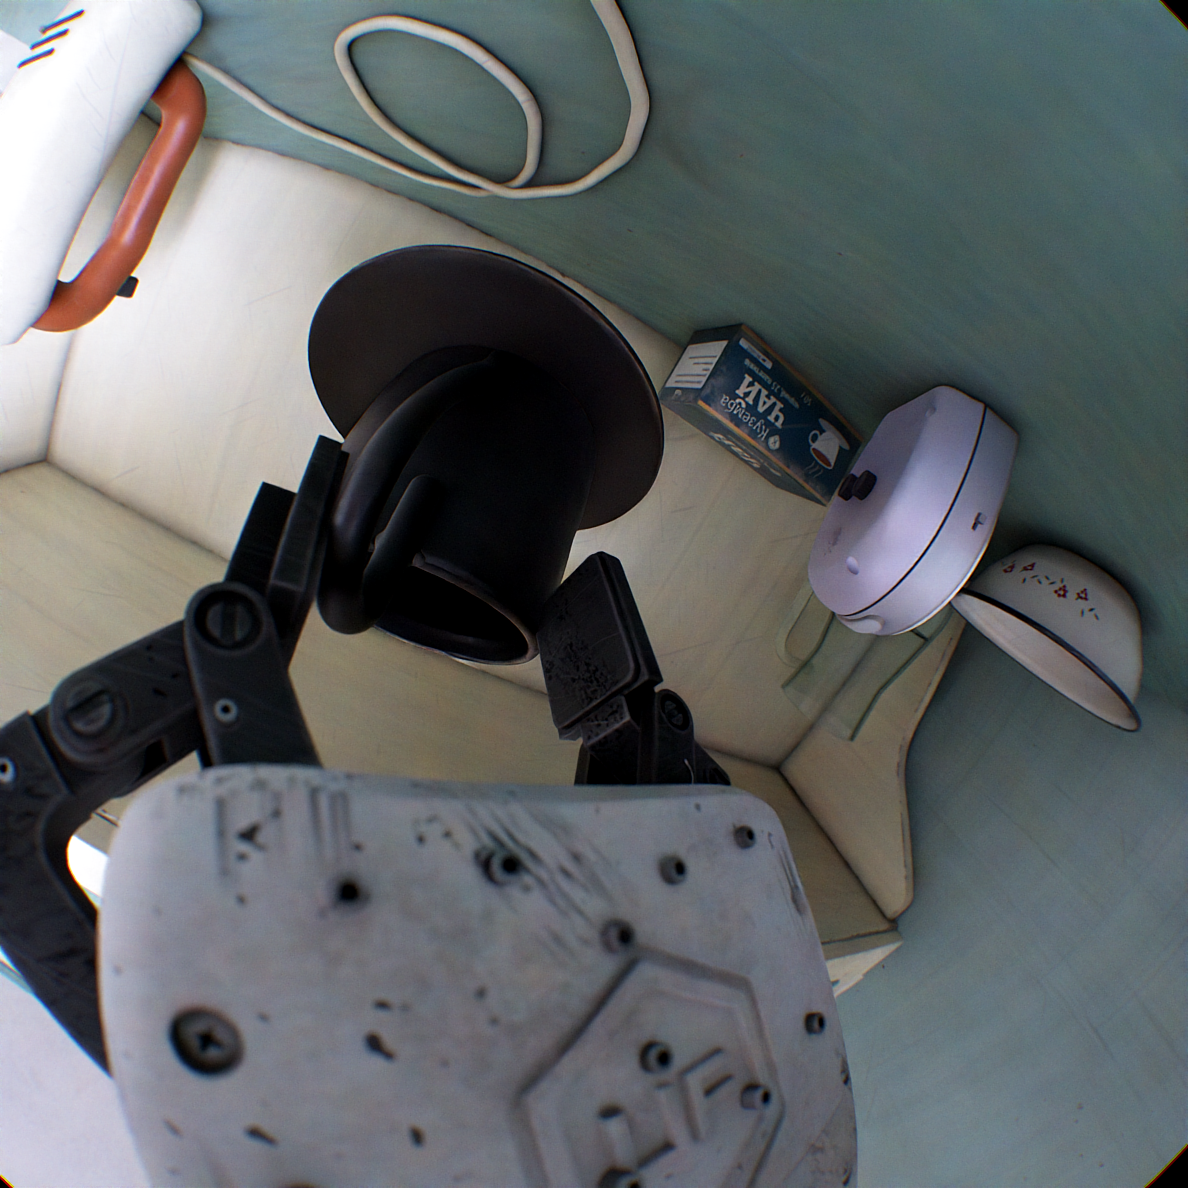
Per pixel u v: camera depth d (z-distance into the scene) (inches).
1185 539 3.45
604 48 3.25
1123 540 5.27
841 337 7.65
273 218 9.99
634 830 2.04
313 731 10.13
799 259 6.08
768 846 2.63
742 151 4.28
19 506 8.00
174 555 12.07
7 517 7.33
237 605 2.02
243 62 3.96
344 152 8.33
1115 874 7.31
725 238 6.70
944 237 3.57
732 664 19.45
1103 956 5.95
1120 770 8.95
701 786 2.75
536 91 4.53
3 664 4.96
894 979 13.03
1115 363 2.84
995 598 8.49
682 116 4.10
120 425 11.08
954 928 12.20
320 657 12.71
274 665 1.97
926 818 16.12
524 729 15.30
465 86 4.75
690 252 7.85
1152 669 7.33
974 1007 9.25
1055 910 8.82
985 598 8.40
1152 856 6.21
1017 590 8.01
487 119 5.65
